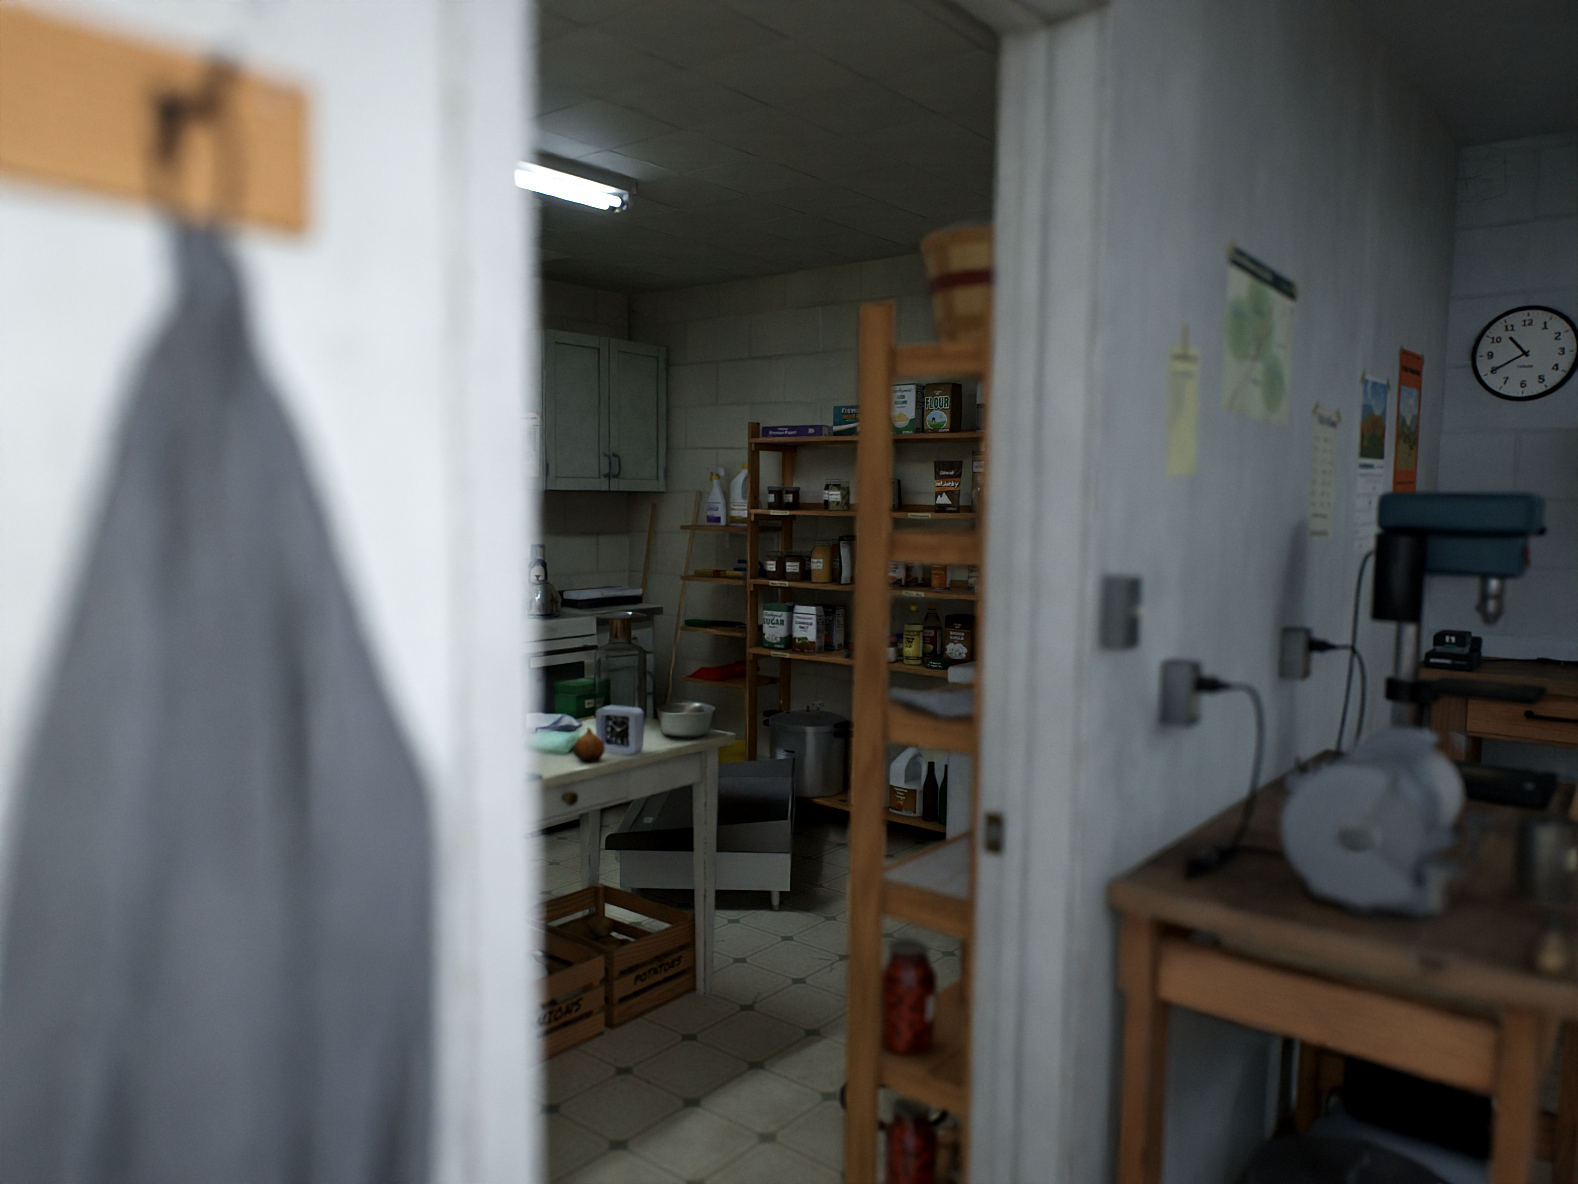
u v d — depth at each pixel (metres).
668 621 5.670
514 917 0.839
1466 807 2.115
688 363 5.478
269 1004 0.600
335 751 0.632
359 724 0.641
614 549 5.743
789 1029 3.031
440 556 0.783
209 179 0.631
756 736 5.039
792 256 4.728
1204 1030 2.130
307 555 0.629
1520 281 3.363
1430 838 1.690
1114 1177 1.828
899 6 2.309
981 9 1.516
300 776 0.624
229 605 0.588
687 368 5.479
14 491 0.584
